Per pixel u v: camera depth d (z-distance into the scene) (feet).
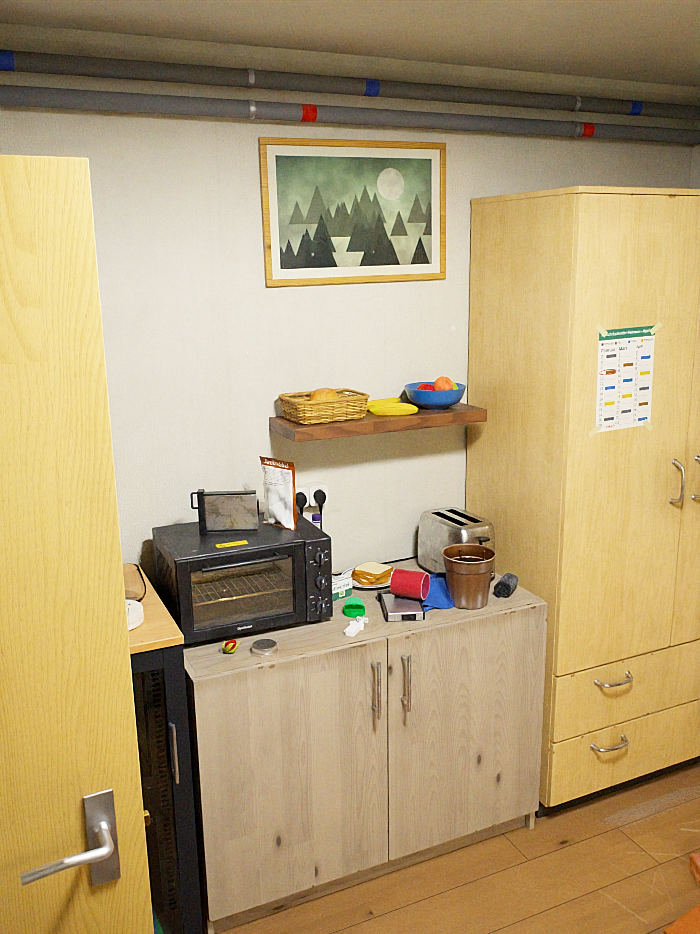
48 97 6.898
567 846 8.738
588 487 8.213
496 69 8.845
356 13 6.793
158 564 7.955
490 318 8.907
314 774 7.584
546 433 8.266
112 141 7.425
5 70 6.784
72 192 3.368
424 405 8.756
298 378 8.645
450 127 8.501
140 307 7.830
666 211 7.896
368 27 7.214
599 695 8.894
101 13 6.683
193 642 7.523
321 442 8.910
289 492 7.889
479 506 9.524
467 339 9.399
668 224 7.939
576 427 7.990
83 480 3.626
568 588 8.384
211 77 7.406
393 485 9.397
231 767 7.205
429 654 7.843
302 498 8.691
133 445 8.076
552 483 8.270
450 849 8.682
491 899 8.033
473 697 8.181
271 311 8.372
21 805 3.803
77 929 4.060
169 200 7.735
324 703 7.467
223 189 7.920
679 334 8.290
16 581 3.587
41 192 3.317
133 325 7.838
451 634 7.903
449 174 8.875
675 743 9.582
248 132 7.905
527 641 8.322
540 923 7.734
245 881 7.516
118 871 4.077
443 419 8.630
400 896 8.089
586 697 8.818
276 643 7.375
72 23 6.950
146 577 7.799
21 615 3.626
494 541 8.804
